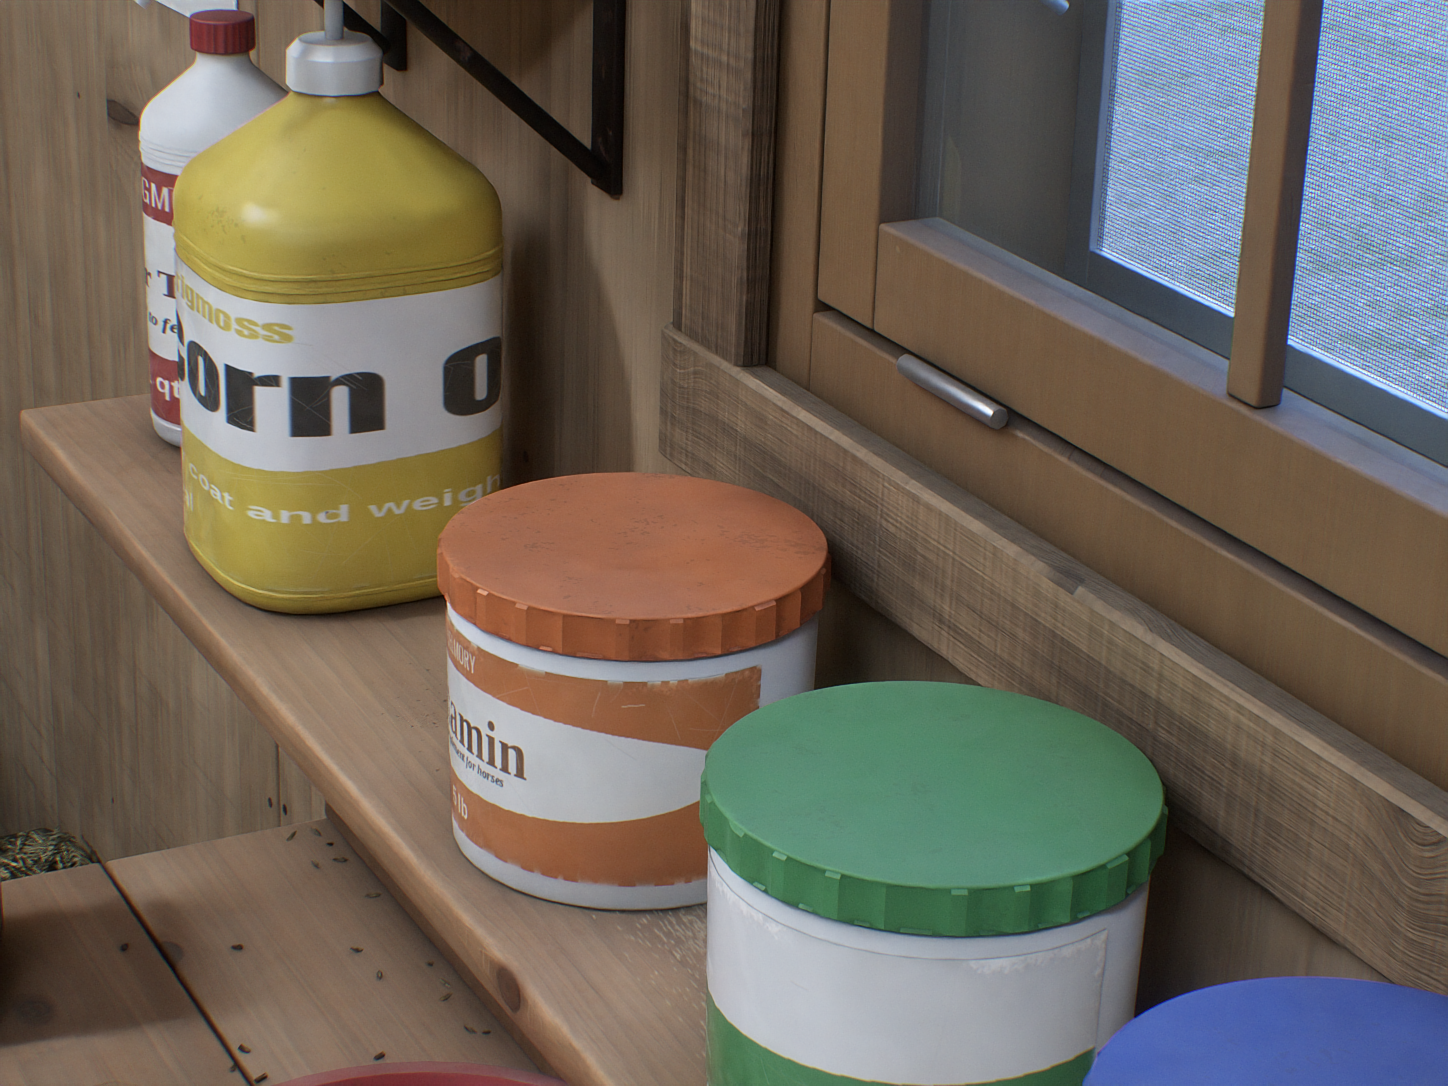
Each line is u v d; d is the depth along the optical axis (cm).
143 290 215.1
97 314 227.0
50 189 233.8
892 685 107.7
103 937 174.4
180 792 226.2
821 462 123.7
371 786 127.3
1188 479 104.2
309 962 172.6
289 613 143.4
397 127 140.6
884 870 94.7
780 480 127.2
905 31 118.2
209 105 157.2
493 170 154.8
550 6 145.5
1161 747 104.6
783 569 117.5
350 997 169.1
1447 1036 86.5
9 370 254.4
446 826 124.1
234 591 144.3
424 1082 125.3
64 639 251.3
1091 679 108.0
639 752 115.1
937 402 118.4
